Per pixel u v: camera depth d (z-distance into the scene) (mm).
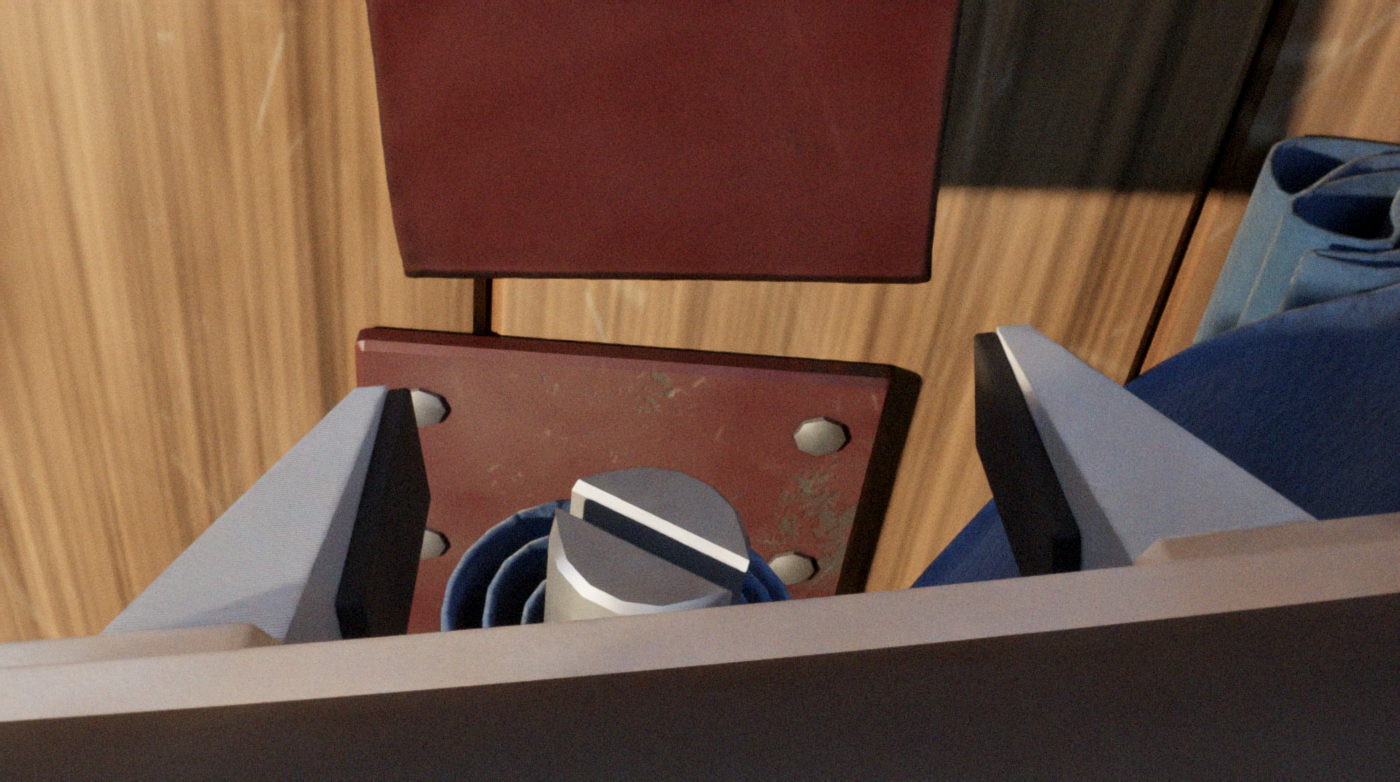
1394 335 276
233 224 309
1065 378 135
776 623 79
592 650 79
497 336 330
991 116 293
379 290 320
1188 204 306
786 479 348
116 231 310
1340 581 78
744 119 231
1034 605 79
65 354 332
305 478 130
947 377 336
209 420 345
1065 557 121
